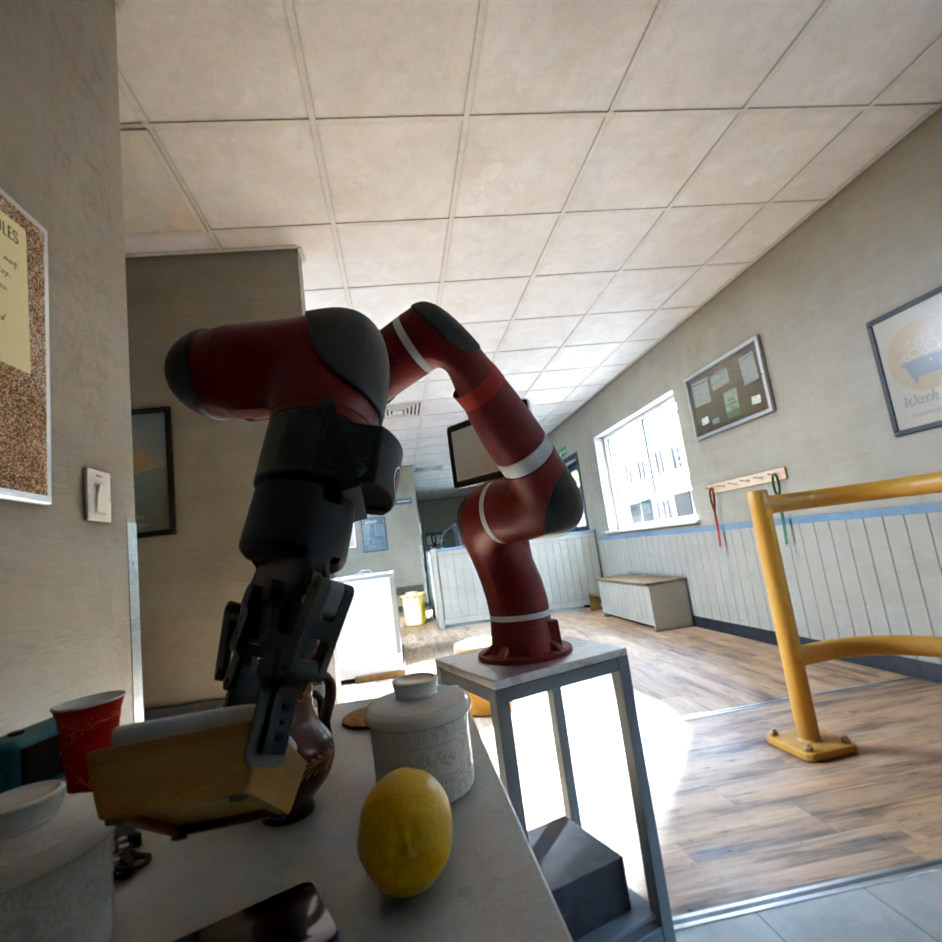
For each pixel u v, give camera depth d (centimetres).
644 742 226.9
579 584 657.5
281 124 191.5
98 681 102.5
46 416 92.5
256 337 40.7
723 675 308.0
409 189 234.6
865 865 133.5
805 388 313.2
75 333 107.9
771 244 324.0
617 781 194.8
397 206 245.0
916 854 135.2
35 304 93.0
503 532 98.9
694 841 152.5
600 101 199.9
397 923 33.0
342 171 218.8
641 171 242.3
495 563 107.6
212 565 237.7
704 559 436.2
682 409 444.8
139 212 225.7
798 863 137.5
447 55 173.5
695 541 446.5
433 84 183.6
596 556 665.5
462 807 46.8
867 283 266.7
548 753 228.2
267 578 32.2
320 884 38.1
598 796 185.6
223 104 181.0
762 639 375.7
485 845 40.4
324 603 28.8
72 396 104.4
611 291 360.0
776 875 134.0
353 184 227.1
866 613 288.1
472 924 32.1
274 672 28.7
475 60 176.0
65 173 110.8
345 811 48.9
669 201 267.5
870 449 275.4
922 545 253.1
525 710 290.2
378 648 413.1
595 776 201.1
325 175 219.1
